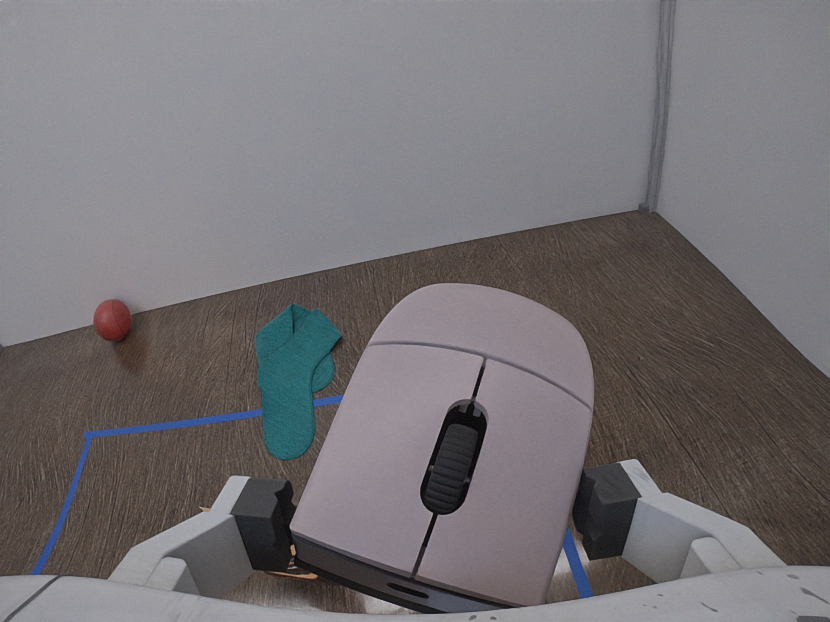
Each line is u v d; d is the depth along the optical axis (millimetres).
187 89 636
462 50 677
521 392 102
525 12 646
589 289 743
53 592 51
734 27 534
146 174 706
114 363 756
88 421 643
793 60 467
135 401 672
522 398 101
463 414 137
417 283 820
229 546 83
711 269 735
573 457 96
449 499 85
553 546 82
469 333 115
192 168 720
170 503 517
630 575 380
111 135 647
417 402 100
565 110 765
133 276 822
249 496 92
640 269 765
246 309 829
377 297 804
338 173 778
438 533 81
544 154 815
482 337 114
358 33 637
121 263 799
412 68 686
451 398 100
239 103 671
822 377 508
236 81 647
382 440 95
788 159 508
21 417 663
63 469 565
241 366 711
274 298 844
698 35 606
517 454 92
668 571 74
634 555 83
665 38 670
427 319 122
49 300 809
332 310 792
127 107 626
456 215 867
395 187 812
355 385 108
